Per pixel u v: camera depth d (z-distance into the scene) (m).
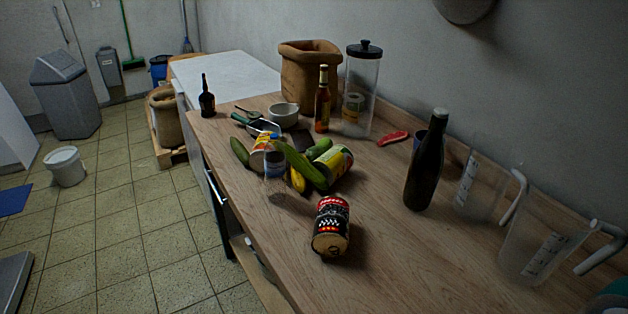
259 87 1.407
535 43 0.589
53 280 1.332
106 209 1.806
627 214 0.523
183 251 1.588
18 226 1.615
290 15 1.493
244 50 2.208
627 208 0.520
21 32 2.200
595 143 0.539
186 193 2.000
